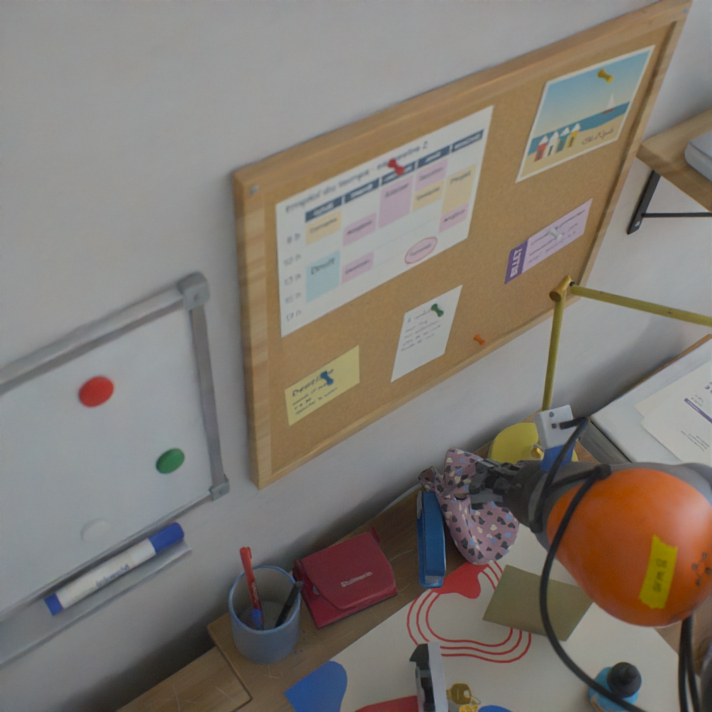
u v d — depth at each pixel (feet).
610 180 2.993
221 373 2.391
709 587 2.289
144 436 2.305
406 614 3.422
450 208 2.467
